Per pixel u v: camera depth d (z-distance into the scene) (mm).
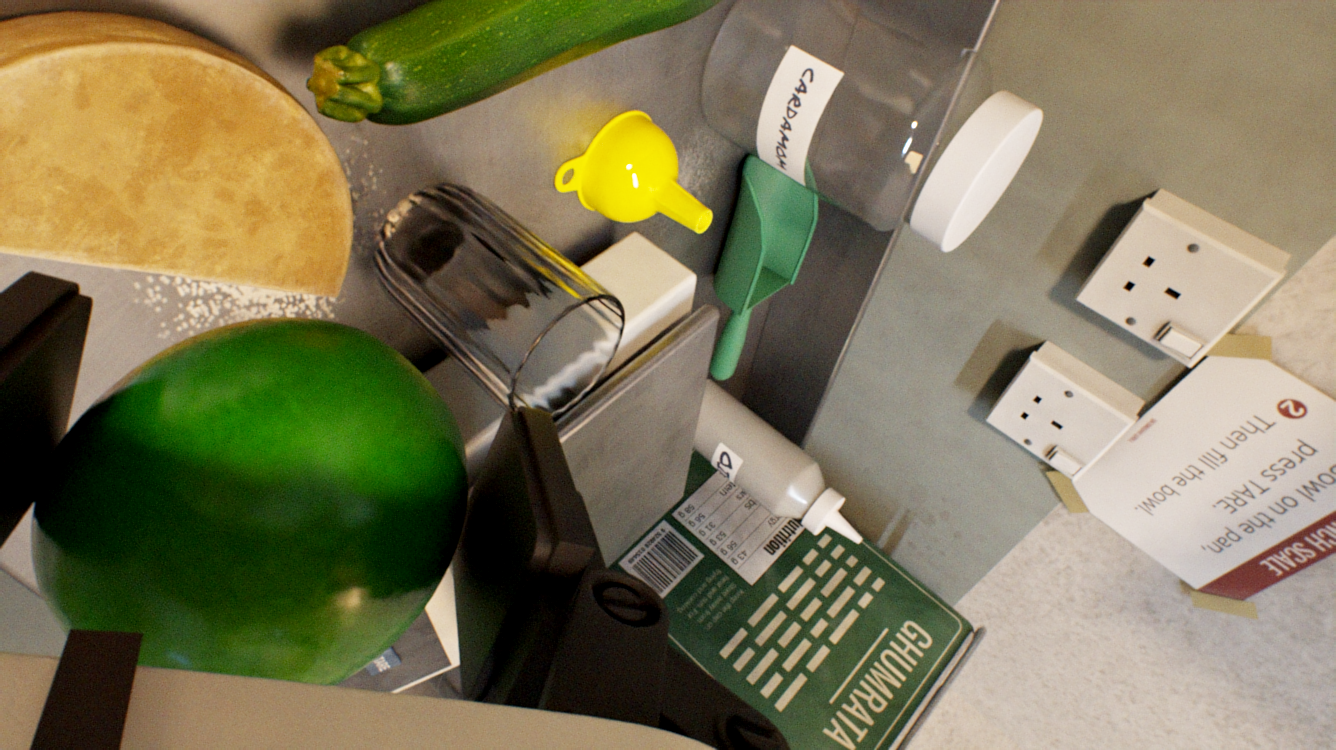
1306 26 409
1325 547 545
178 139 222
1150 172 500
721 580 746
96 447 100
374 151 311
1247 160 460
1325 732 635
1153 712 760
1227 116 455
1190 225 476
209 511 98
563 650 84
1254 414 529
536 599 100
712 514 787
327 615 106
